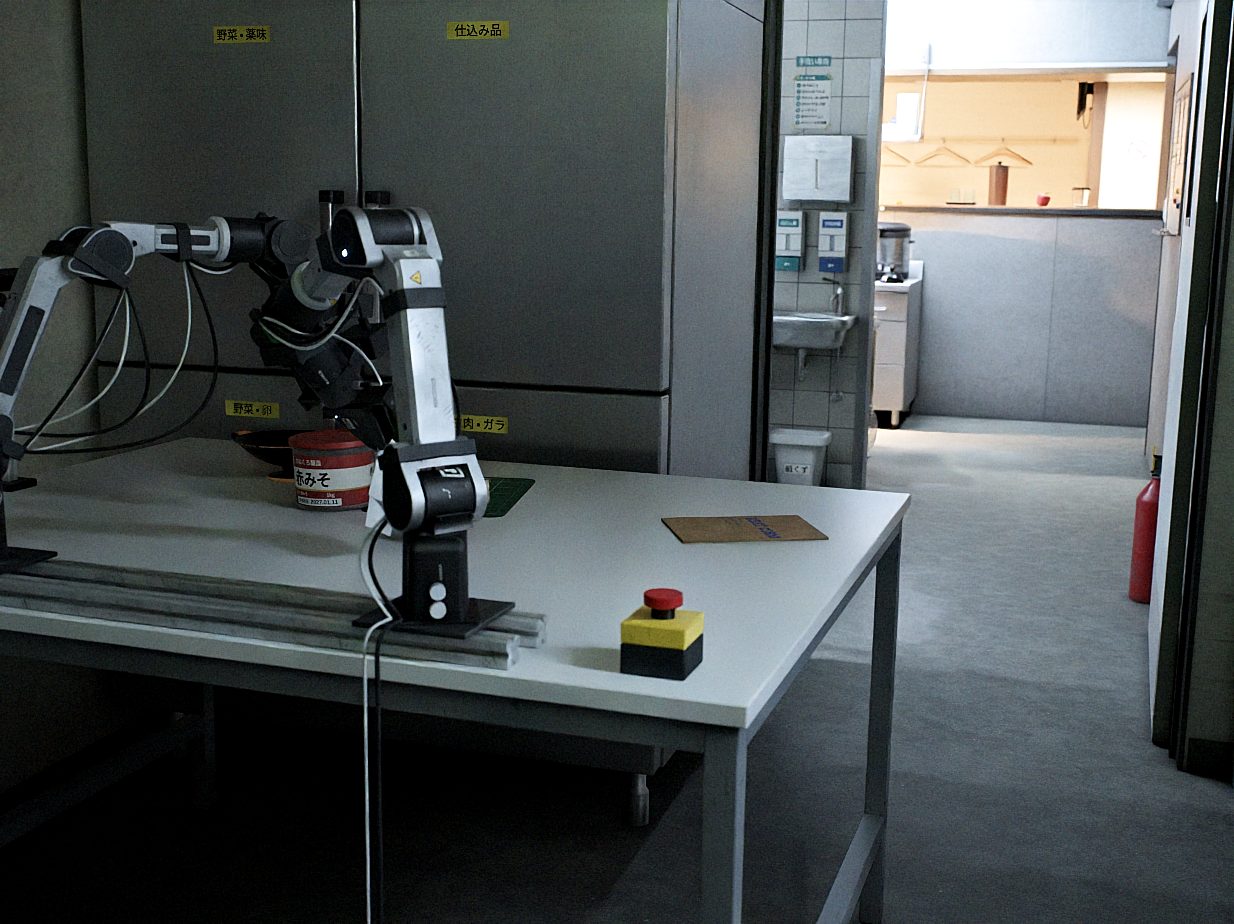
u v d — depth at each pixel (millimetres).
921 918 2575
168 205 2884
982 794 3120
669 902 2618
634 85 2573
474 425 2770
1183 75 6542
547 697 1454
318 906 2581
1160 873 2764
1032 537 5538
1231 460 3139
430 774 3178
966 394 8592
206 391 2929
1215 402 3129
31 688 2919
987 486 6523
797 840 2880
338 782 3126
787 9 5936
